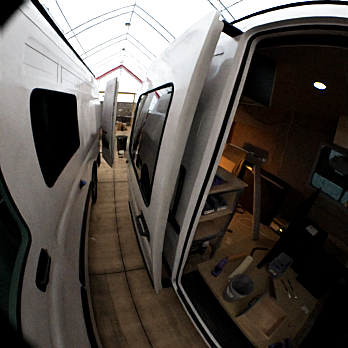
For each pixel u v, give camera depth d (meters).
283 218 1.791
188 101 0.413
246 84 0.603
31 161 0.419
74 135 1.371
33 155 0.439
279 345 0.325
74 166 1.148
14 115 0.252
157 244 0.648
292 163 1.734
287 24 0.246
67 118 1.159
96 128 2.087
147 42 6.600
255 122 2.239
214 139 0.602
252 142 2.567
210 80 0.592
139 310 1.042
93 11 2.357
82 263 0.878
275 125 1.894
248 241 1.605
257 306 0.793
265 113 2.006
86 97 1.566
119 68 13.686
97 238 1.828
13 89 0.200
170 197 0.593
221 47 0.531
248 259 1.254
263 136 2.329
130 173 1.323
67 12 1.471
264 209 1.938
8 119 0.217
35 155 0.459
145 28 5.153
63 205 0.786
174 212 0.691
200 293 1.105
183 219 0.748
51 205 0.591
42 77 0.410
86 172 1.729
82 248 1.008
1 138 0.189
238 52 0.454
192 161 0.689
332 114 0.942
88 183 1.836
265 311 0.730
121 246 1.844
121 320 0.857
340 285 0.748
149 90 0.856
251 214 2.162
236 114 2.602
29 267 0.224
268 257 1.136
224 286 1.026
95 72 10.818
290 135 1.697
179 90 0.440
